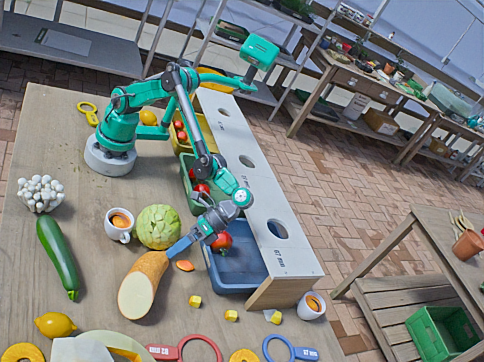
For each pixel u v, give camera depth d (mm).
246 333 841
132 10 3021
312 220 2810
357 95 3962
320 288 2304
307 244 928
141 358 539
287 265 840
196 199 794
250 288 871
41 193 785
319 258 2515
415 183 4382
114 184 998
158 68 3534
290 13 3037
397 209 3623
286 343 863
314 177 3308
